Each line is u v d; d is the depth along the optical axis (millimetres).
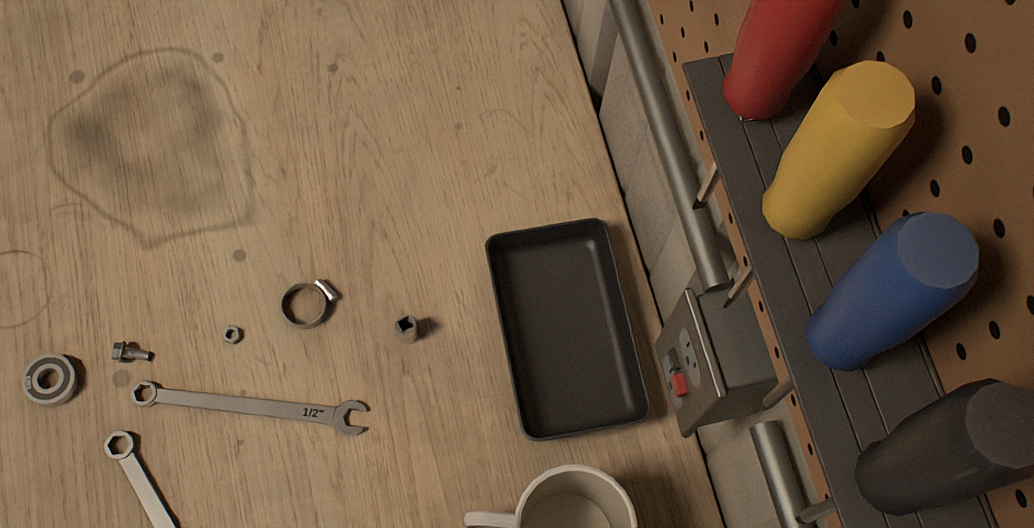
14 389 844
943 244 303
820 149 336
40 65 946
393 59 956
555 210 908
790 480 625
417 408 846
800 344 391
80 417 837
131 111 932
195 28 963
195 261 885
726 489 803
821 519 618
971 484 297
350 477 826
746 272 463
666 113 708
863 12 385
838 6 343
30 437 831
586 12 910
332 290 871
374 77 949
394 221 901
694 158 707
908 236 305
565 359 860
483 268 888
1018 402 288
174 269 882
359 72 951
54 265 881
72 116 929
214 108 935
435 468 830
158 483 821
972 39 323
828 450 377
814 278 400
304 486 822
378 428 839
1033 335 325
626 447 839
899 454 323
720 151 418
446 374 856
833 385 386
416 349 863
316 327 867
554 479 755
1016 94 308
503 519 733
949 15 332
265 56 954
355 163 919
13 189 904
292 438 835
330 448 833
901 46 365
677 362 660
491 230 900
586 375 856
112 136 923
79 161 914
